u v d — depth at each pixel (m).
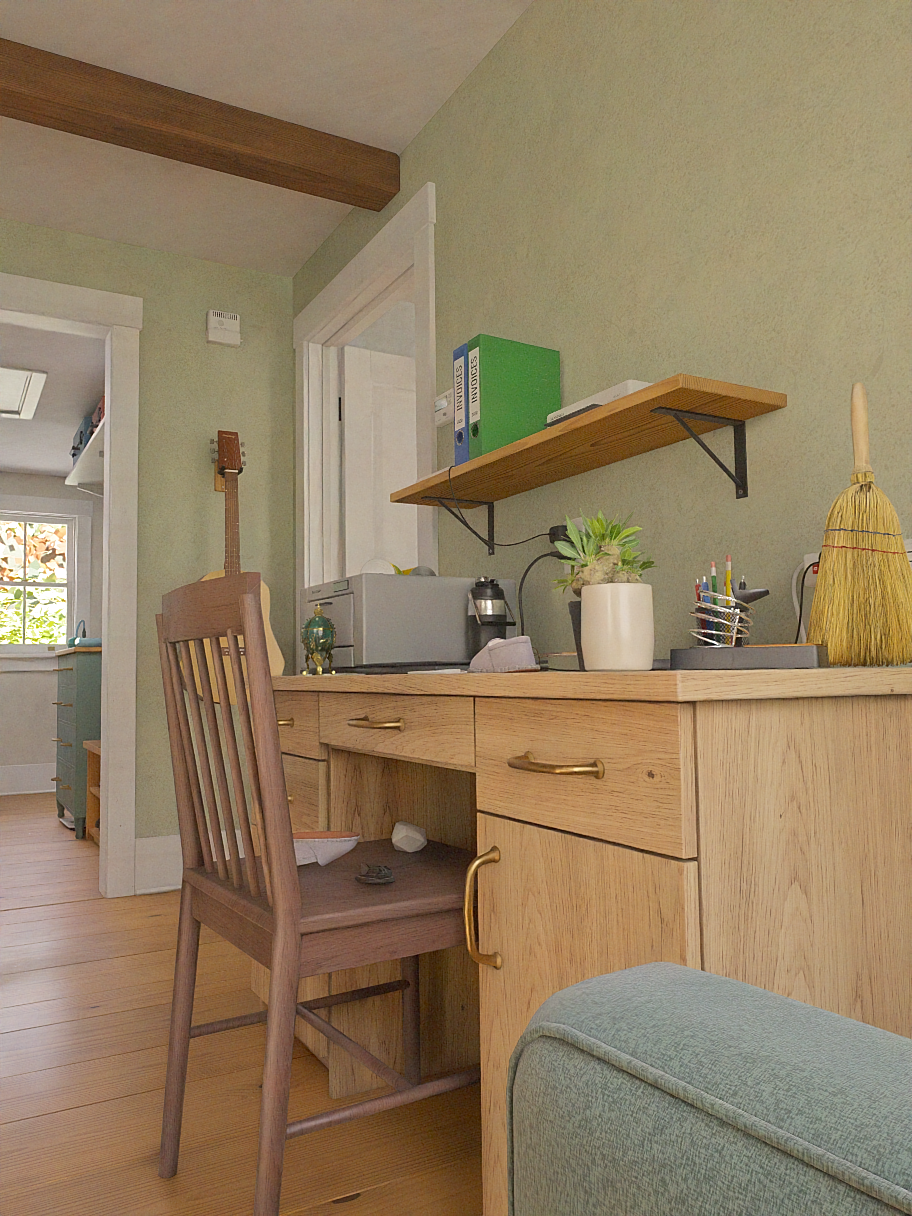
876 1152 0.298
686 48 1.676
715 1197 0.327
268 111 2.530
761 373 1.506
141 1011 2.046
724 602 1.567
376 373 3.498
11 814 5.061
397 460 3.524
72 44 2.253
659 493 1.715
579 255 1.949
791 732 0.911
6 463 5.809
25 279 3.095
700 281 1.633
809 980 0.900
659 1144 0.353
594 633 0.995
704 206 1.628
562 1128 0.394
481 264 2.309
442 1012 1.722
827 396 1.391
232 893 1.239
